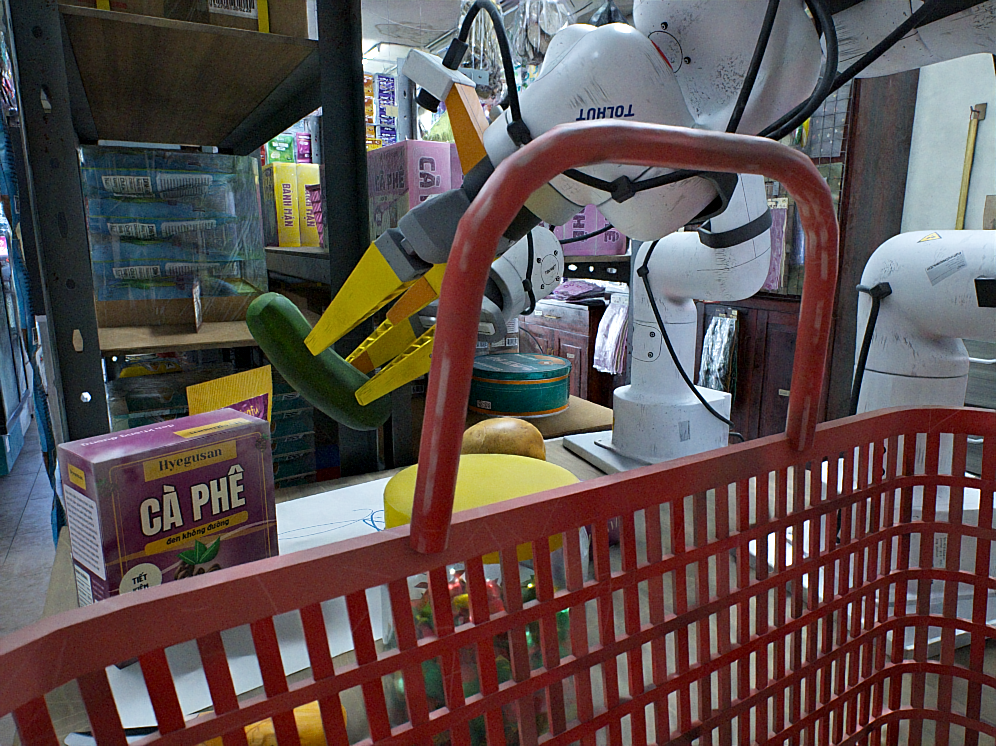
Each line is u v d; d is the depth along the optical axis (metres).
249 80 0.922
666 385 0.831
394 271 0.399
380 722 0.187
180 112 1.162
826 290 0.255
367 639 0.184
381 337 0.610
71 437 0.707
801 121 0.333
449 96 0.418
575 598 0.222
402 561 0.188
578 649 0.224
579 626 0.224
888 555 0.325
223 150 1.620
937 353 0.505
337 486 0.791
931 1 0.336
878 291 0.510
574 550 0.221
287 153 2.650
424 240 0.388
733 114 0.365
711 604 0.258
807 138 2.625
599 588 0.227
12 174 0.622
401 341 0.627
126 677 0.448
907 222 2.832
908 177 2.811
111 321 0.879
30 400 4.447
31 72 0.637
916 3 0.409
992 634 0.322
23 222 3.197
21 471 3.659
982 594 0.324
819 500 0.293
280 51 0.776
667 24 0.389
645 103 0.358
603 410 1.161
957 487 0.328
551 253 0.671
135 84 0.947
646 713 0.416
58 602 0.540
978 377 1.899
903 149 2.765
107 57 0.803
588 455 0.874
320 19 0.753
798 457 0.284
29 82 0.637
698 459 0.253
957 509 0.328
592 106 0.361
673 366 0.826
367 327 0.827
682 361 0.828
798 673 0.290
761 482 0.271
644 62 0.355
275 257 1.433
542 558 0.214
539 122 0.375
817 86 2.707
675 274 0.785
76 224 0.676
